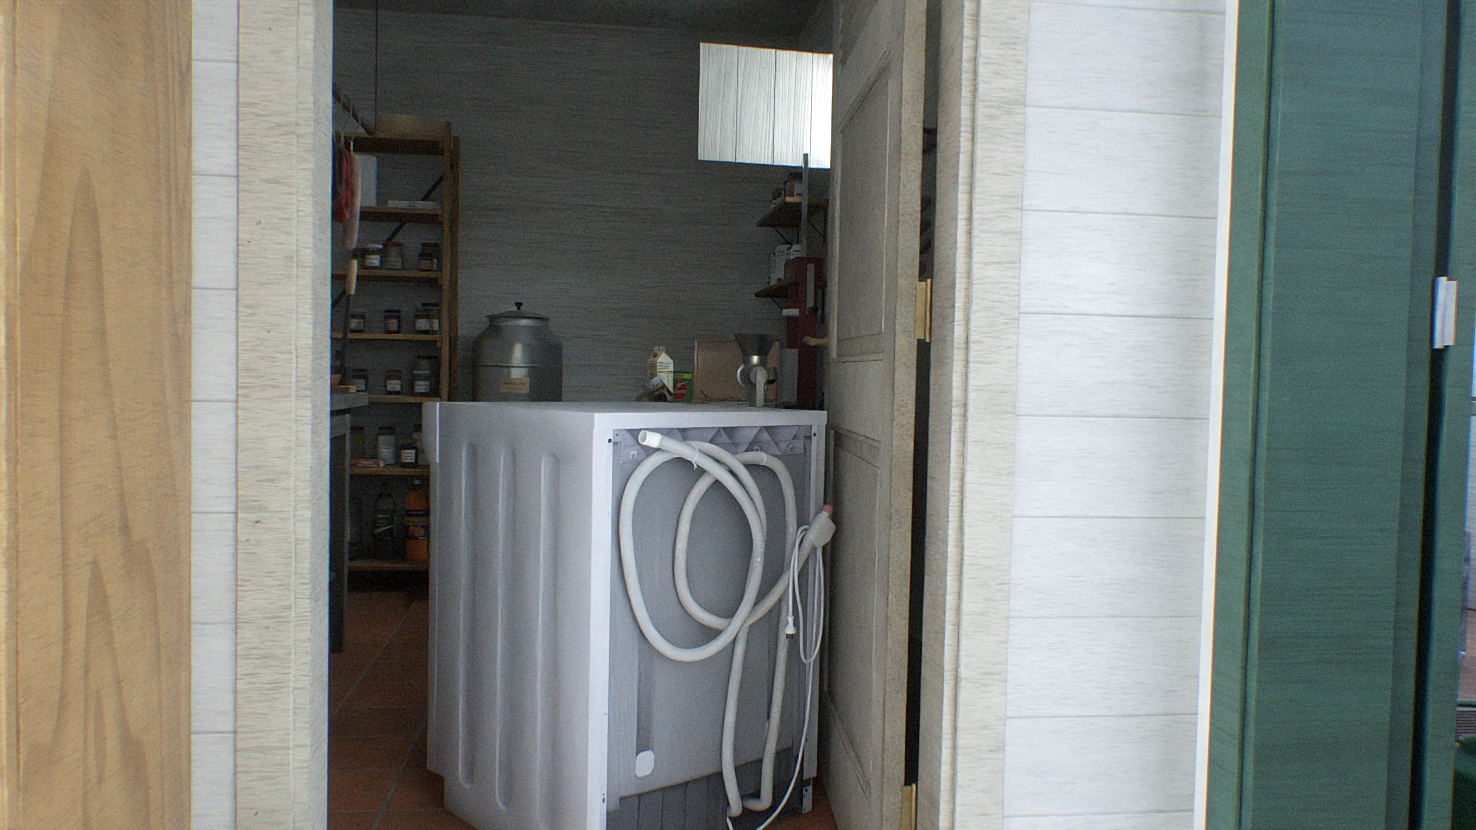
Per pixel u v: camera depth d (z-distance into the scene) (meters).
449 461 2.377
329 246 1.609
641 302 5.103
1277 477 1.550
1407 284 1.563
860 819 2.048
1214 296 1.678
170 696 1.429
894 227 1.825
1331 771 1.581
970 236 1.632
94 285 1.190
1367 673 1.581
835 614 2.480
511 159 5.000
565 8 4.815
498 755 2.248
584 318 5.073
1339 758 1.581
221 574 1.510
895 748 1.829
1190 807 1.710
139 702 1.330
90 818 1.202
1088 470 1.665
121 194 1.255
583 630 2.021
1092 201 1.647
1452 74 1.596
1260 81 1.551
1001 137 1.620
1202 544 1.694
